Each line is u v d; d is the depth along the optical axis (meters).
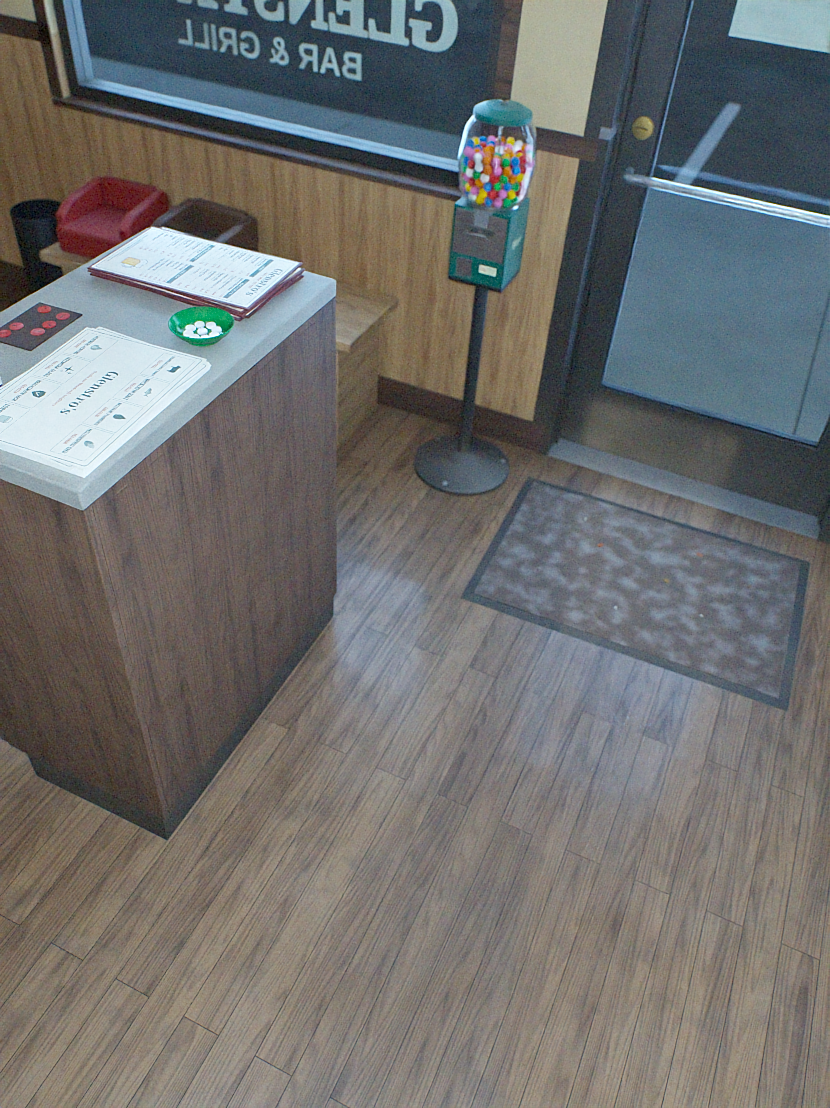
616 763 2.275
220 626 1.910
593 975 1.885
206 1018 1.779
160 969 1.842
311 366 1.897
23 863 1.990
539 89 2.464
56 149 3.302
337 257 3.076
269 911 1.944
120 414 1.445
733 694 2.462
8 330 1.634
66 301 1.735
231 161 3.019
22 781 2.138
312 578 2.307
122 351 1.583
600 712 2.390
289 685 2.393
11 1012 1.766
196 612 1.791
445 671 2.460
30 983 1.807
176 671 1.796
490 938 1.930
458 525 2.907
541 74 2.438
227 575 1.861
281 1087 1.699
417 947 1.906
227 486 1.736
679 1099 1.724
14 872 1.973
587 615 2.635
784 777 2.274
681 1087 1.740
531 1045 1.779
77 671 1.702
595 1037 1.797
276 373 1.766
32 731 1.982
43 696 1.841
